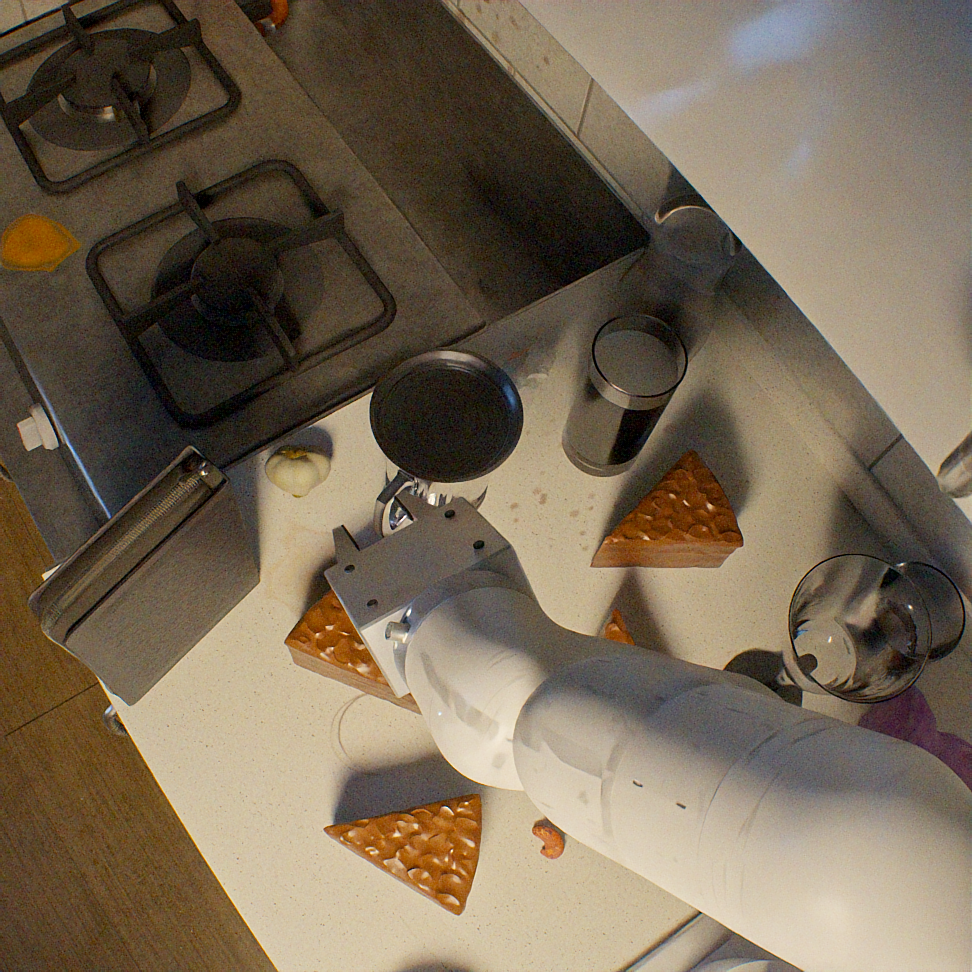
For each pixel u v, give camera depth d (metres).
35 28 1.086
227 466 0.880
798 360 0.894
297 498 0.874
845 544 0.906
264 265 0.964
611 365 0.801
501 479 0.898
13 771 1.576
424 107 1.239
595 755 0.391
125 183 1.015
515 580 0.596
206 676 0.812
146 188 1.015
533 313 0.960
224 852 0.764
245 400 0.931
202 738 0.794
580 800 0.394
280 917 0.750
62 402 0.922
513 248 1.199
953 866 0.293
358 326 0.978
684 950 0.751
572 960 0.758
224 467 0.880
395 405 0.787
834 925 0.293
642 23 0.308
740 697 0.377
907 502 0.860
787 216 0.301
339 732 0.807
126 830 1.564
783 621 0.875
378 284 0.984
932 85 0.229
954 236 0.249
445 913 0.763
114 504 0.892
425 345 0.977
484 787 0.802
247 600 0.838
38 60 1.068
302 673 0.821
